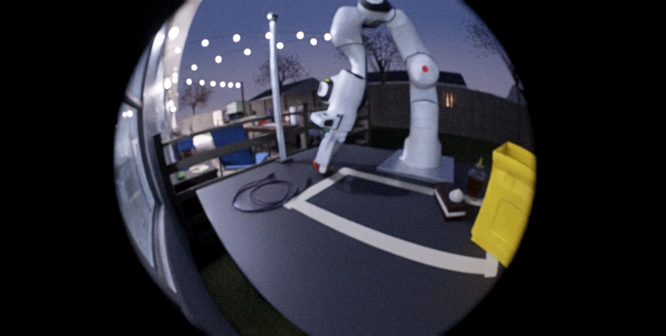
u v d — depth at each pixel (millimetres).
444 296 133
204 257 1013
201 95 12476
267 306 707
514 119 2650
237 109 12437
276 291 194
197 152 5080
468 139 4248
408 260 229
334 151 530
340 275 224
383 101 6376
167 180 975
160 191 812
